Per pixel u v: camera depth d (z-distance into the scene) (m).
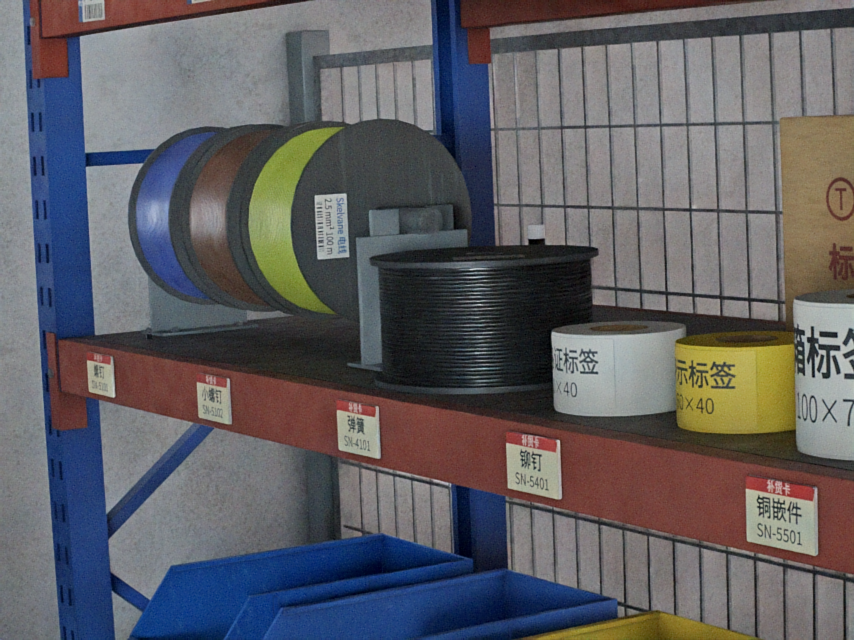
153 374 2.118
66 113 2.327
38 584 3.008
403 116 3.296
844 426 1.326
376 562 2.519
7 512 2.976
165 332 2.315
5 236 2.952
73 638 2.424
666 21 3.567
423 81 3.313
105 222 3.035
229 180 2.088
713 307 3.657
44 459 3.003
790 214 1.710
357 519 3.292
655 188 3.573
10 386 2.969
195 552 3.143
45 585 3.014
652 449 1.426
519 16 2.489
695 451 1.393
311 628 2.166
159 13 2.036
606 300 3.530
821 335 1.332
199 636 2.399
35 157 2.367
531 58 3.421
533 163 3.435
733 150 3.663
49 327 2.354
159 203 2.213
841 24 2.170
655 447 1.424
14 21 2.940
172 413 2.087
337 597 2.261
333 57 3.087
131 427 3.075
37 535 3.003
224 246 2.089
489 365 1.735
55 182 2.325
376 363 1.938
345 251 1.975
